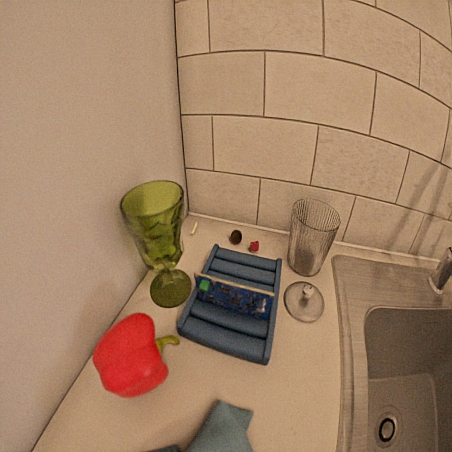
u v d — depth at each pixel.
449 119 0.143
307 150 0.309
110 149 0.220
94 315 0.215
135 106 0.248
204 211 0.452
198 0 0.252
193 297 0.258
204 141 0.375
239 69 0.291
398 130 0.218
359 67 0.210
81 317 0.194
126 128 0.240
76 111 0.162
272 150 0.334
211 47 0.288
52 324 0.151
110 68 0.190
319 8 0.194
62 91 0.139
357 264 0.301
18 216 0.116
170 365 0.206
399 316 0.213
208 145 0.376
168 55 0.294
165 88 0.307
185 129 0.378
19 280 0.116
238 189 0.395
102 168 0.213
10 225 0.108
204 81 0.321
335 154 0.290
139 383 0.150
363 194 0.295
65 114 0.150
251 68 0.283
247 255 0.321
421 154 0.208
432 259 0.254
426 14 0.088
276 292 0.255
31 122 0.115
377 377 0.286
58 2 0.095
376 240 0.316
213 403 0.169
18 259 0.116
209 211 0.447
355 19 0.176
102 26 0.158
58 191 0.158
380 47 0.176
